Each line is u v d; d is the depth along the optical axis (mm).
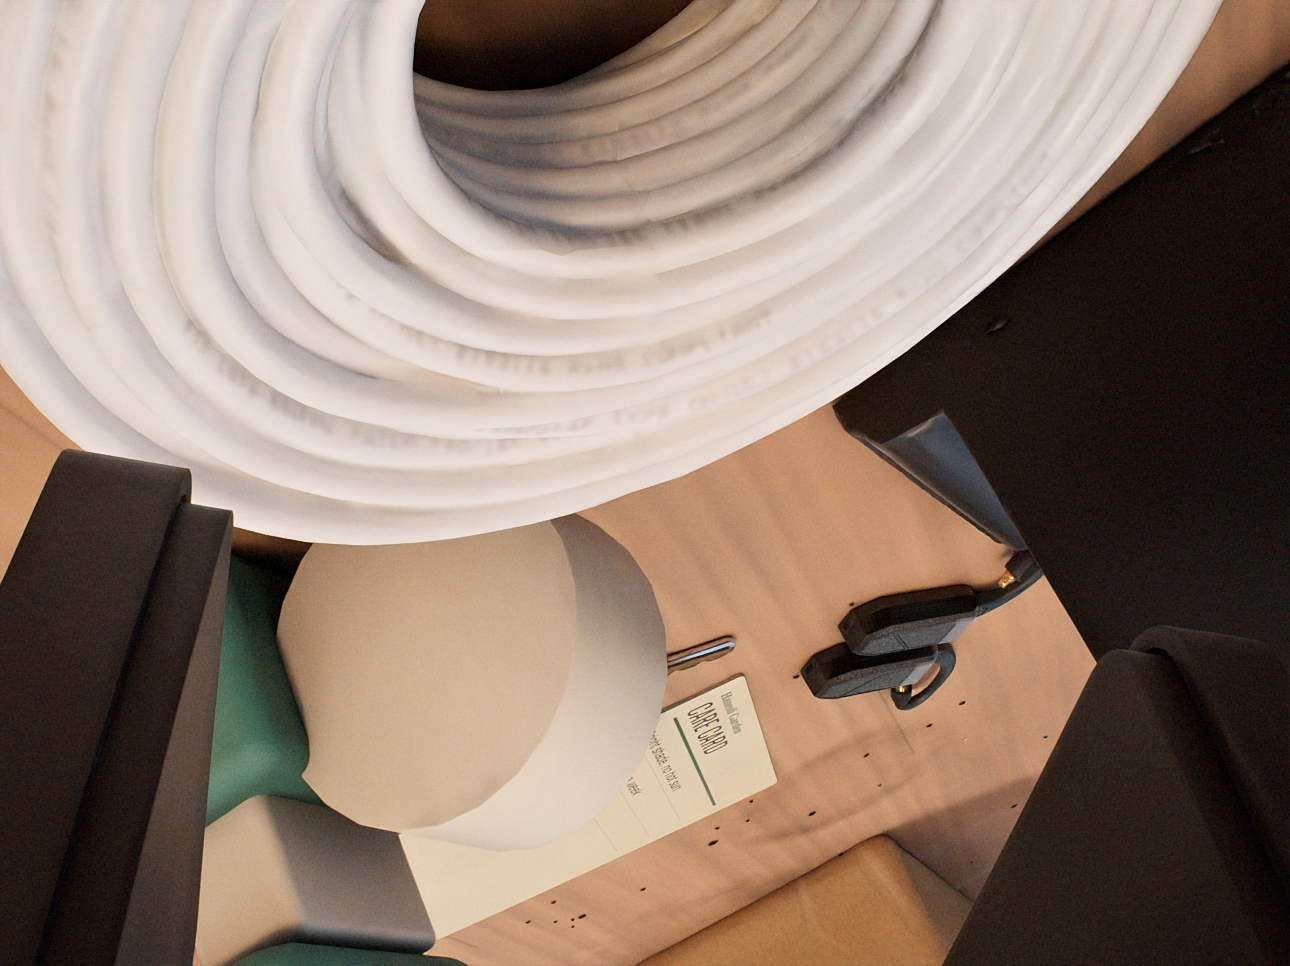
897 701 519
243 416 189
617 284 208
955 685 554
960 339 345
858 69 205
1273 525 299
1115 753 69
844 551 427
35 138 144
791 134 210
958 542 454
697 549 391
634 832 536
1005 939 76
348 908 288
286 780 286
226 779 281
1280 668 69
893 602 462
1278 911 57
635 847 549
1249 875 58
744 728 499
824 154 208
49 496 58
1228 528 303
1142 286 327
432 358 198
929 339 349
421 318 189
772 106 213
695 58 224
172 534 60
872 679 481
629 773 294
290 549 319
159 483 60
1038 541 323
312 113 156
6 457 261
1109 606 312
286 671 297
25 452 262
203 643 59
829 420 367
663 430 234
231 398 185
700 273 211
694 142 215
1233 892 57
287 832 286
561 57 242
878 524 422
